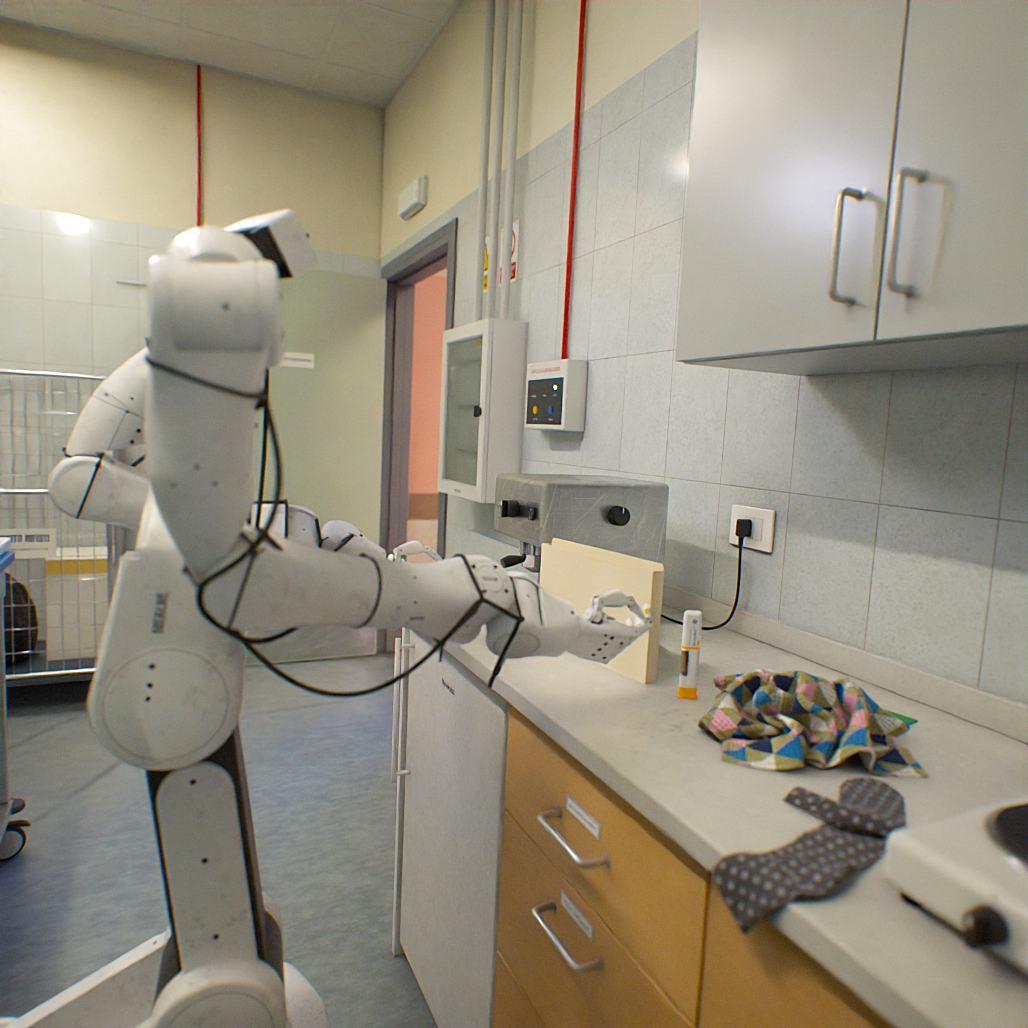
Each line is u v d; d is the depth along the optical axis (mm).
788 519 1435
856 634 1295
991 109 781
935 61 837
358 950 1843
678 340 1258
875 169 908
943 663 1150
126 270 3643
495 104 2546
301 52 3489
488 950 1311
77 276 3560
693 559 1694
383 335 3997
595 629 1021
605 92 2029
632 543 1521
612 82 1997
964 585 1119
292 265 864
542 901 1104
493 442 2457
